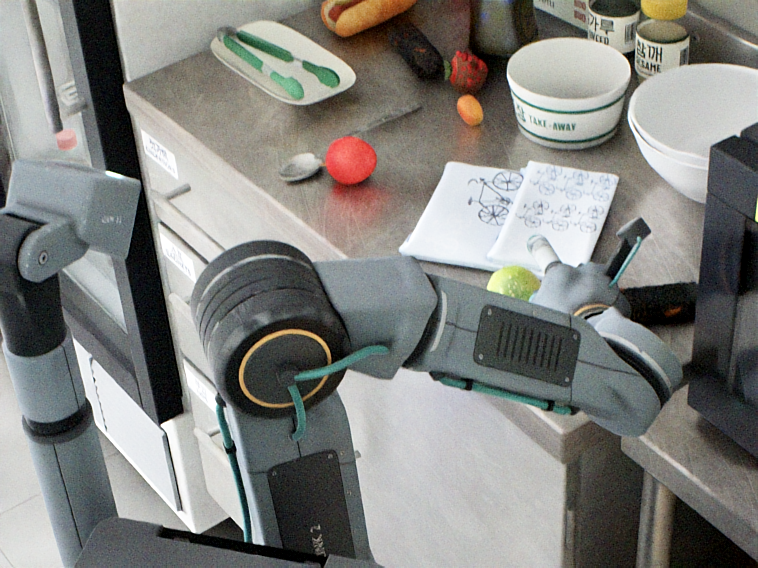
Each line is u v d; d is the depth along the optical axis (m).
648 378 1.222
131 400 2.536
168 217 2.044
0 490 2.765
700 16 1.782
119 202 1.037
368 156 1.685
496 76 1.859
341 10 1.926
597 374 1.212
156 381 2.341
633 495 1.570
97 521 1.169
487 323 1.157
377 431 1.802
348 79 1.843
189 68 1.941
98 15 1.907
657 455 1.403
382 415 1.769
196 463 2.495
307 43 1.911
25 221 1.004
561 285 1.352
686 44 1.764
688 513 1.658
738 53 1.756
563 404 1.228
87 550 1.068
